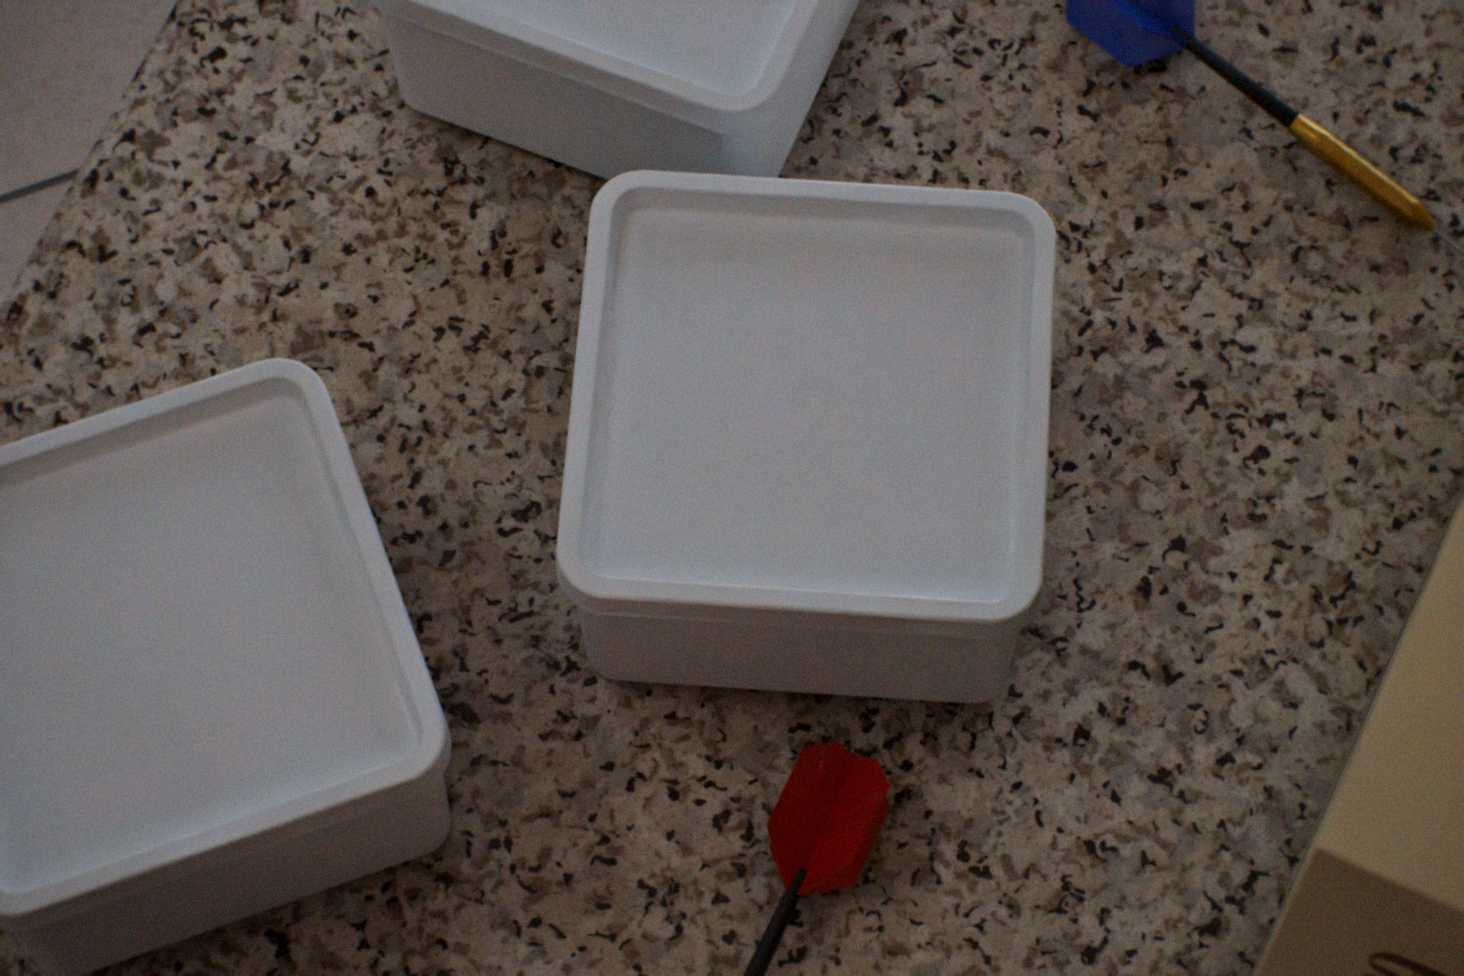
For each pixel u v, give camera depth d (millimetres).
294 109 977
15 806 827
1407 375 942
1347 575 919
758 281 881
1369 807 641
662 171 886
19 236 2205
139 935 859
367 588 847
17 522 856
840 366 871
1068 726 903
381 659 841
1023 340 874
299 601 847
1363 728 702
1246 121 974
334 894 886
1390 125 973
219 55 984
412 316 951
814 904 884
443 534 925
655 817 893
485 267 957
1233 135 972
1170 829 892
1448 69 980
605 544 853
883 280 881
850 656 872
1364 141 971
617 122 926
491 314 951
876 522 854
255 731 834
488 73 931
